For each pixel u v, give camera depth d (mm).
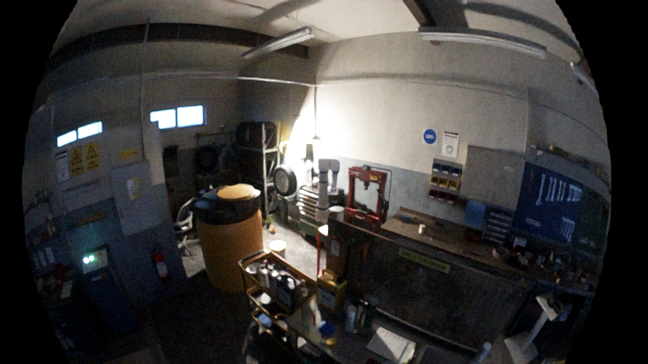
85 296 1231
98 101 2685
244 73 5206
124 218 1679
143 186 1825
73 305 813
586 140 852
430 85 2439
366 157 3378
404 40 2487
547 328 1212
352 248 1404
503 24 1243
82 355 679
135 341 1498
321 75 3601
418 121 2686
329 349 1169
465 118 2228
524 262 1518
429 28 1686
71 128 2223
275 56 4206
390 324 1333
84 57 1252
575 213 1154
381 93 2956
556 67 1015
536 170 1631
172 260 2375
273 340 2043
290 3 1911
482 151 1982
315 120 3920
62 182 1036
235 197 2488
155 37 1712
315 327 1341
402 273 1177
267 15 2186
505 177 1825
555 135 1330
